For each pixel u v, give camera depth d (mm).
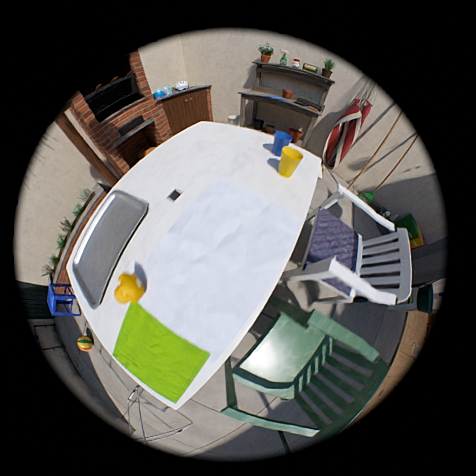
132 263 295
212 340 239
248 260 297
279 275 285
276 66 464
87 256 297
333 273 339
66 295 601
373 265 758
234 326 250
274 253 302
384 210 1058
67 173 563
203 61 563
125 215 343
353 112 441
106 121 467
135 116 680
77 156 577
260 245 309
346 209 1192
